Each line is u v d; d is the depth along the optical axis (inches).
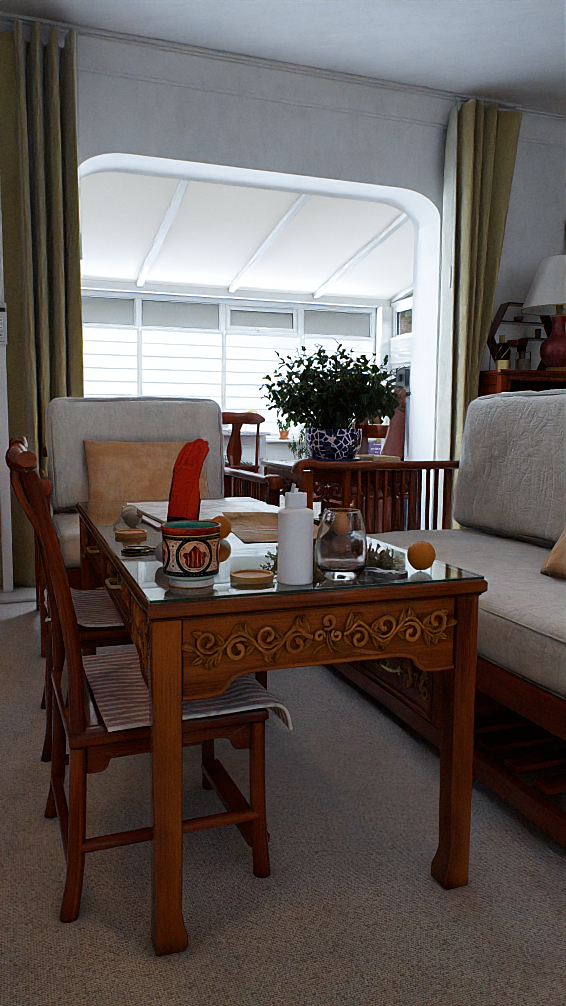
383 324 343.55
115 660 60.00
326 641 46.28
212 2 126.43
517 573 76.74
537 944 45.98
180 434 124.10
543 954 45.11
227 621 44.11
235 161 152.54
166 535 44.89
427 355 176.27
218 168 153.41
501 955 45.00
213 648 43.85
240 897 50.28
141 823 59.40
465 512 104.07
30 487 44.77
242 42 139.72
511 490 95.00
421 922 47.91
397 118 162.94
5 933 46.58
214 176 158.46
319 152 158.26
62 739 59.49
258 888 51.26
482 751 72.90
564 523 85.06
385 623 47.69
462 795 50.82
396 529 189.52
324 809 61.77
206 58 144.53
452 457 169.18
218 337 322.46
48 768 68.63
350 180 161.22
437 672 70.39
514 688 59.28
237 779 66.81
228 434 241.23
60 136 133.03
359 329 346.93
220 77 148.53
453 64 147.65
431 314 174.06
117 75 142.99
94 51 139.74
